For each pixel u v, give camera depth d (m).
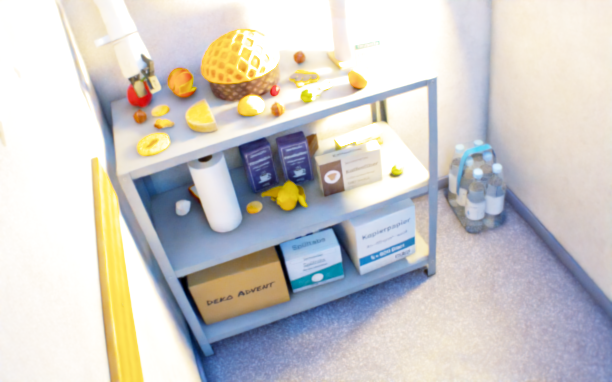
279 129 1.501
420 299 2.039
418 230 2.300
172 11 1.634
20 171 0.754
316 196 1.847
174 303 1.906
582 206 1.840
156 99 1.681
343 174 1.800
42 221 0.785
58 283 0.763
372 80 1.582
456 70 2.111
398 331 1.950
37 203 0.789
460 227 2.276
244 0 1.687
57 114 1.092
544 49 1.770
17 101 0.836
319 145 2.049
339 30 1.594
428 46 2.005
